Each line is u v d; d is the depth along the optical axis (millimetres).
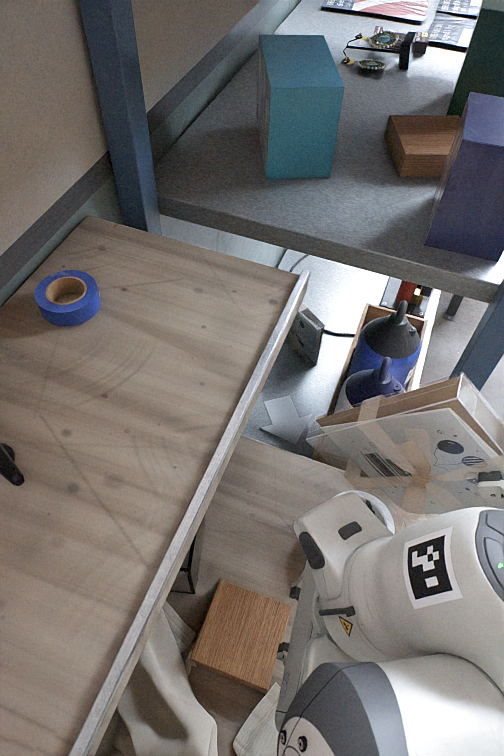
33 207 524
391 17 1035
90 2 479
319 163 685
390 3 1044
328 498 806
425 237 635
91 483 410
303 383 1368
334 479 825
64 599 359
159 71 668
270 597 717
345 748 258
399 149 706
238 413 443
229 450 435
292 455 847
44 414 445
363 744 255
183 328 508
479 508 333
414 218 656
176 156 720
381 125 788
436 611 316
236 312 523
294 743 279
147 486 410
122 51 509
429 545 329
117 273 550
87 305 498
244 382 472
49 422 441
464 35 964
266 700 643
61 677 331
